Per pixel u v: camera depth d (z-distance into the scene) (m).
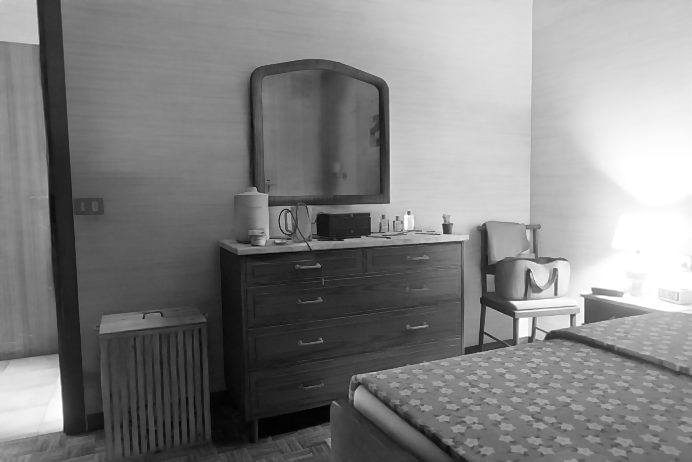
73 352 2.217
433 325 2.453
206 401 2.125
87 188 2.211
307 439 2.165
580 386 1.255
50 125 2.135
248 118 2.495
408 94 2.880
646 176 2.585
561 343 1.608
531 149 3.301
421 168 2.951
